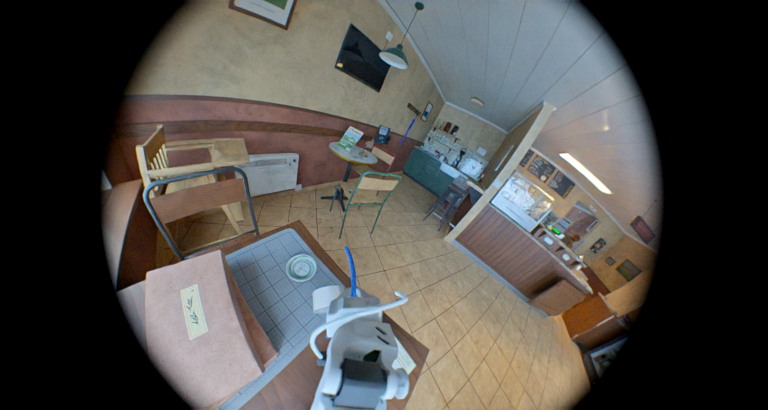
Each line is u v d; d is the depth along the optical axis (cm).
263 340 19.6
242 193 56.6
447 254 194.5
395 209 237.4
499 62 100.1
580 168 147.5
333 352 8.3
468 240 204.1
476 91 193.2
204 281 18.6
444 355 83.5
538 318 140.9
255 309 26.0
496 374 72.5
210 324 14.3
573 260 117.6
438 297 130.2
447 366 76.1
